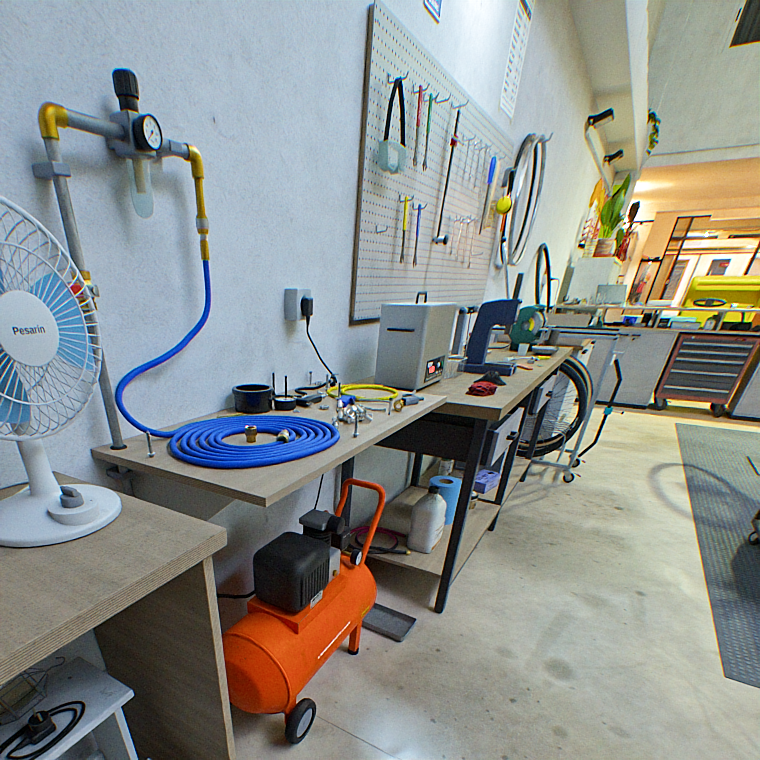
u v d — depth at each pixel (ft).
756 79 18.184
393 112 4.726
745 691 5.257
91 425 3.059
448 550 5.914
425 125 5.347
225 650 4.128
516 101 7.774
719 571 7.429
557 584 7.118
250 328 4.050
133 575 1.883
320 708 5.031
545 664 5.621
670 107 19.683
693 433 14.308
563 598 6.801
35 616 1.650
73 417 2.107
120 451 3.055
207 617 2.555
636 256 31.558
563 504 9.699
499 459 9.292
